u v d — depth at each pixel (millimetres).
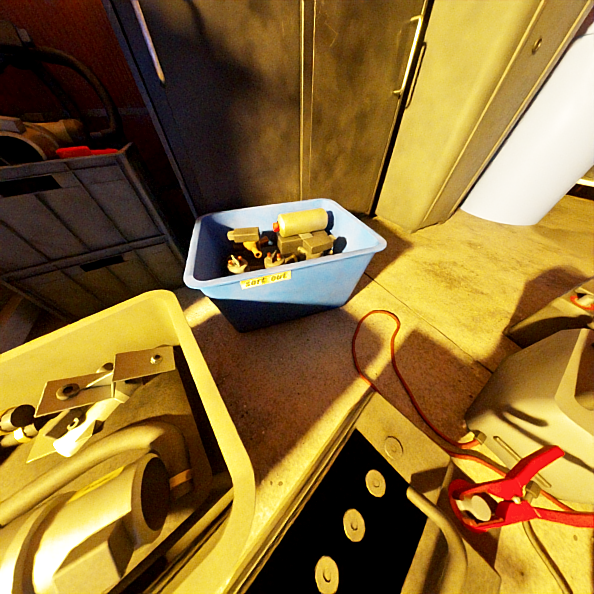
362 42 497
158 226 518
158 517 181
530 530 259
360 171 781
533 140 810
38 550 126
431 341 507
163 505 189
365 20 469
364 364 465
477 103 551
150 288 621
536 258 779
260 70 450
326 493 188
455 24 513
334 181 748
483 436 326
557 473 250
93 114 554
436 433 355
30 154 395
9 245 393
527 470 191
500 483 186
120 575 122
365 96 595
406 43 551
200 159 505
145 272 580
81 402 244
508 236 920
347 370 455
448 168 698
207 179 543
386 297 630
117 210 451
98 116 562
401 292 645
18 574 117
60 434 238
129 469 169
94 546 123
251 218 594
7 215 365
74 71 491
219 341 520
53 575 112
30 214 381
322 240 476
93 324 297
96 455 222
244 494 158
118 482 159
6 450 233
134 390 289
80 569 116
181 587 124
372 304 608
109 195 427
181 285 671
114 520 141
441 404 396
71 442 236
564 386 254
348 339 517
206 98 436
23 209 372
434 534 166
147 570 244
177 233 713
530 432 262
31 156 397
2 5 387
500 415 298
